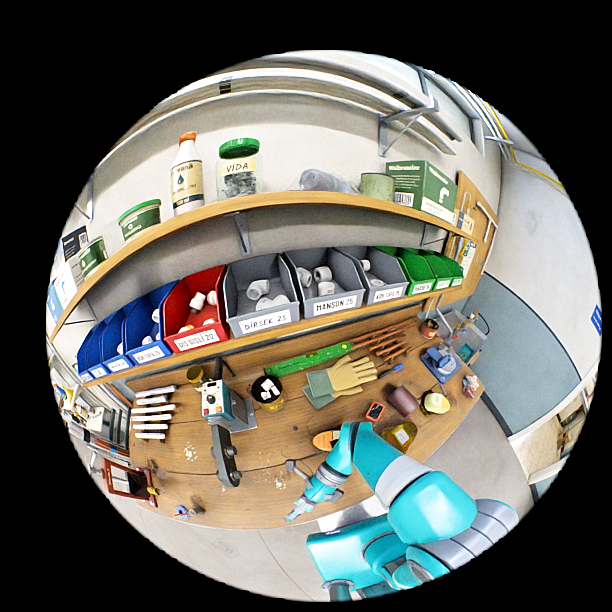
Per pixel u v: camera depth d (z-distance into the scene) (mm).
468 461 706
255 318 259
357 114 151
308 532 452
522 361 693
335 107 128
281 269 358
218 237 296
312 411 480
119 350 159
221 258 333
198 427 375
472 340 913
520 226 426
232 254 340
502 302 889
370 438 197
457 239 569
